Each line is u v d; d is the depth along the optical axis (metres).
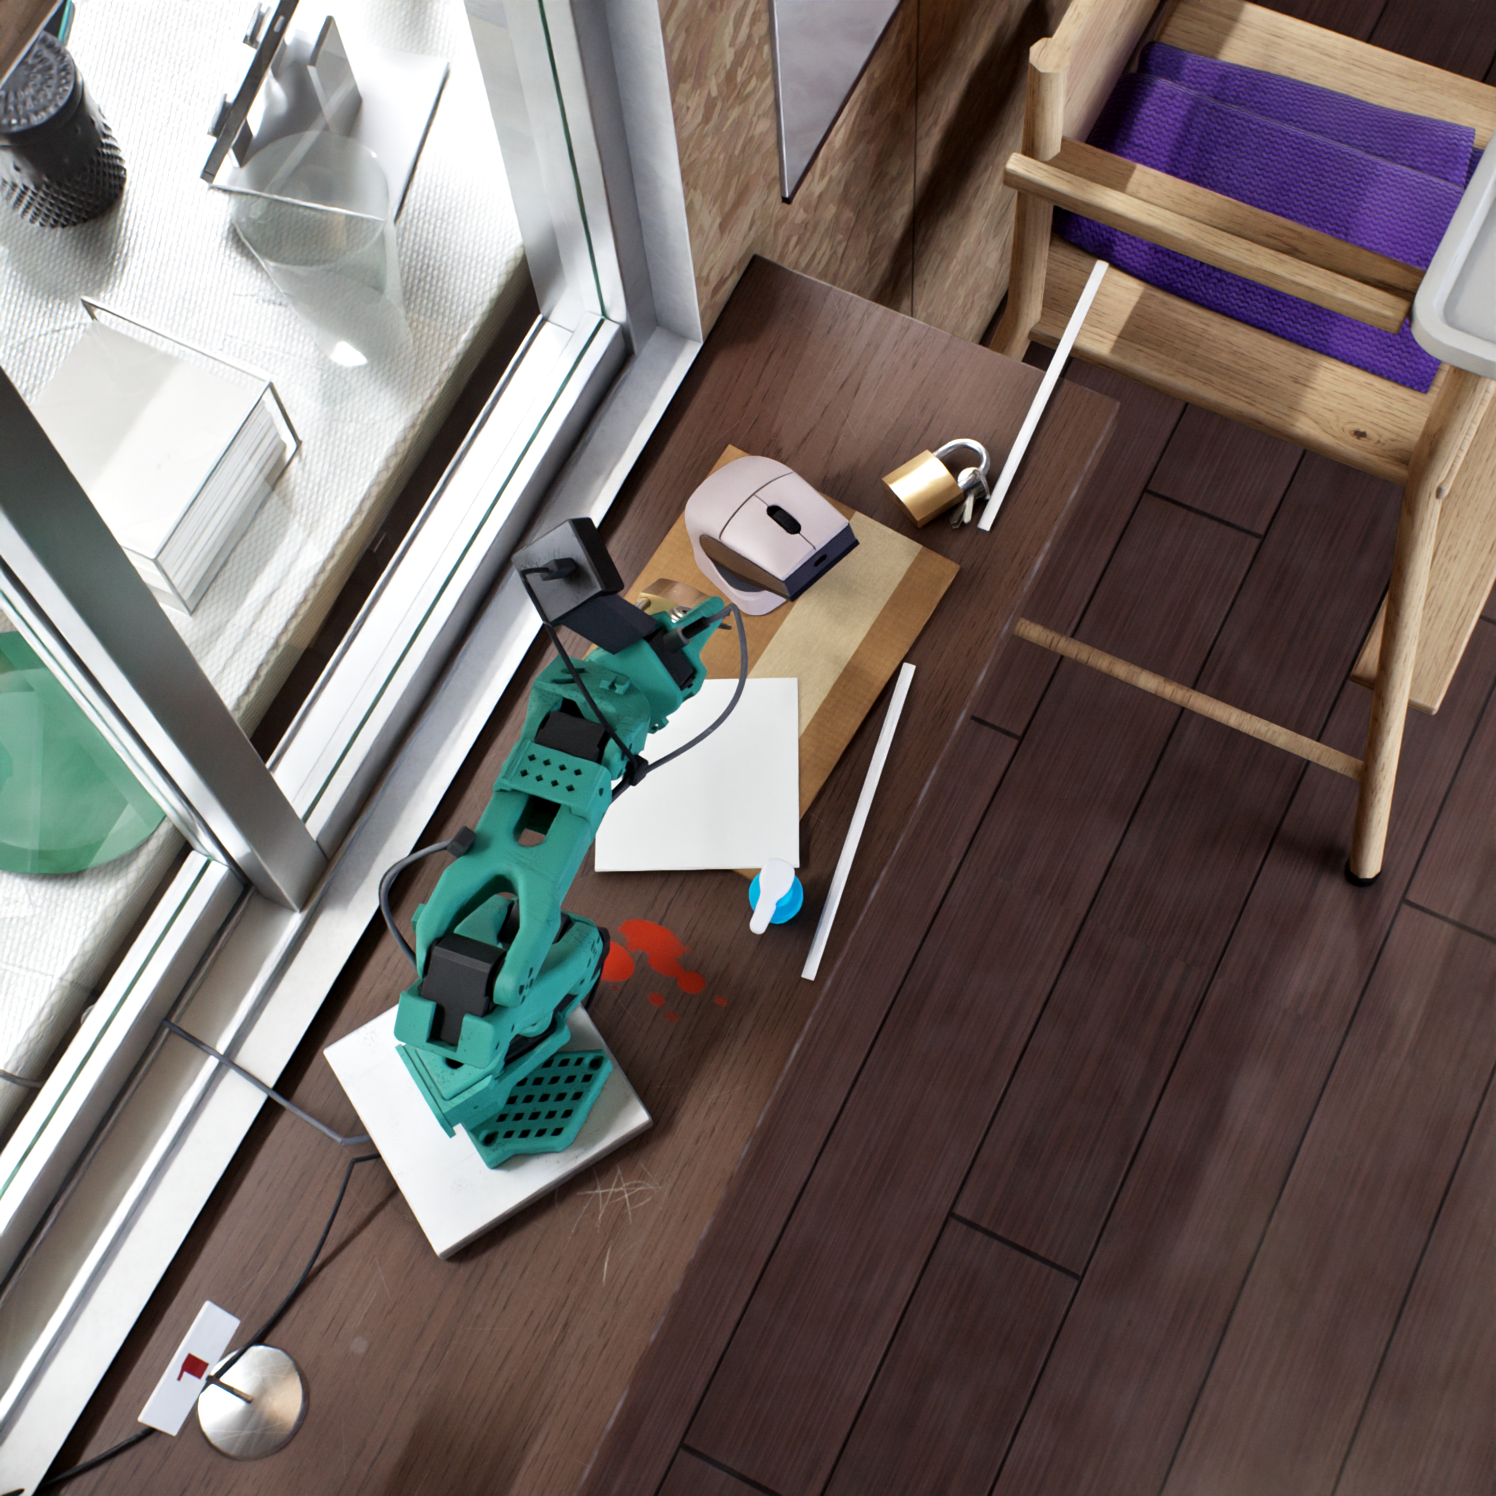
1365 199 1.823
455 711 1.443
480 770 1.441
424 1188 1.332
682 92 1.332
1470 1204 2.105
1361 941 2.196
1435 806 2.242
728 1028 1.375
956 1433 2.050
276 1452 1.299
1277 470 2.380
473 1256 1.332
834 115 1.598
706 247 1.476
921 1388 2.064
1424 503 1.779
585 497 1.494
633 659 1.265
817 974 1.385
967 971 2.200
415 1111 1.349
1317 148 1.840
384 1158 1.340
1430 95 1.890
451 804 1.434
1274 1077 2.152
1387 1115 2.136
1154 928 2.208
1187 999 2.182
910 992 2.195
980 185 2.097
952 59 1.838
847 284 1.819
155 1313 1.329
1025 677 2.308
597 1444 1.293
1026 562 1.478
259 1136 1.363
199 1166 1.346
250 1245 1.340
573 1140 1.336
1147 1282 2.090
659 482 1.510
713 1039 1.373
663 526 1.498
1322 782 2.255
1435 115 1.883
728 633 1.464
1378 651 2.015
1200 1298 2.083
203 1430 1.301
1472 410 1.670
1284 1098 2.145
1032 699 2.299
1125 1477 2.032
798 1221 2.121
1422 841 2.230
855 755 1.435
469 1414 1.301
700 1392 2.071
